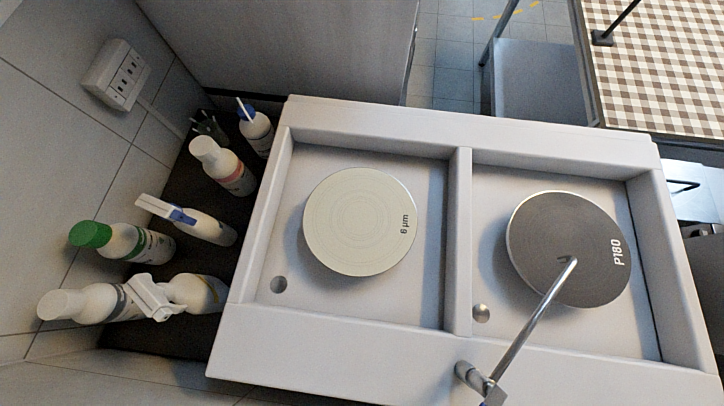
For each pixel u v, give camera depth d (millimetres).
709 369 364
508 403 350
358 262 419
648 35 864
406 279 457
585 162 476
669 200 448
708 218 587
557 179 521
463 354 370
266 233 455
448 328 402
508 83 1612
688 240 456
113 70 489
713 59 829
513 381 359
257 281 444
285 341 374
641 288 453
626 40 856
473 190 513
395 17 498
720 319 403
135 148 591
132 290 380
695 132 738
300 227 487
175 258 616
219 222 558
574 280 410
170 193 671
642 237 469
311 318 385
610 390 356
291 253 471
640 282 456
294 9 510
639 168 471
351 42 560
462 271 408
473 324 433
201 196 668
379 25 517
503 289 452
